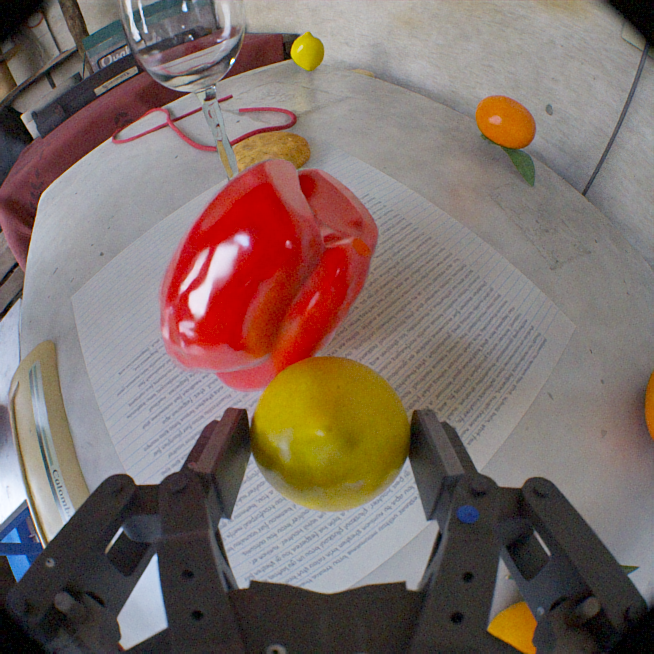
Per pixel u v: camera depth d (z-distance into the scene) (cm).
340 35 46.8
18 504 17.5
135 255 22.6
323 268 9.2
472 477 6.7
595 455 12.8
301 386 9.0
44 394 16.8
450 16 26.5
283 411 8.6
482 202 22.7
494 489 6.2
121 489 5.8
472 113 39.8
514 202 22.8
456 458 7.7
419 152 26.3
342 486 7.9
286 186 8.4
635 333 16.1
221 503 7.6
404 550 12.3
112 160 33.5
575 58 17.0
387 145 27.0
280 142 25.1
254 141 25.8
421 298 18.7
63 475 14.0
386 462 8.3
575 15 11.3
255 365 11.9
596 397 14.5
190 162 28.6
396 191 23.4
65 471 14.1
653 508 9.3
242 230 8.1
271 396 9.4
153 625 9.8
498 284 18.8
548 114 27.9
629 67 10.8
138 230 24.2
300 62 38.9
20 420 15.7
